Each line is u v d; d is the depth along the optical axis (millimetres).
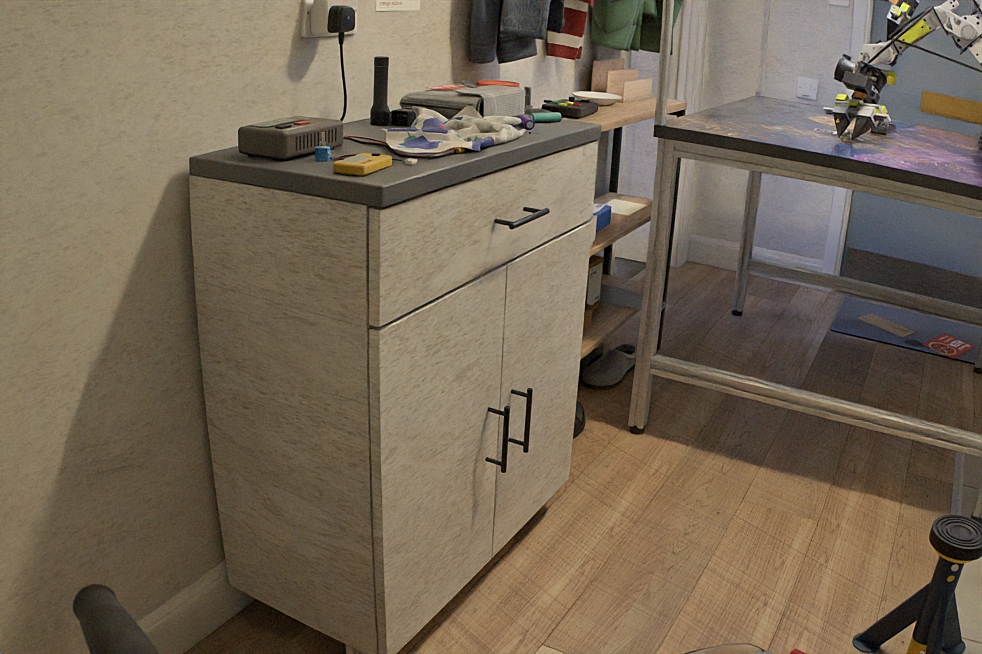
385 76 1471
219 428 1363
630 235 3687
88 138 1062
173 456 1344
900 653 1483
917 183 1743
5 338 1007
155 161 1183
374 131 1439
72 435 1143
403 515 1296
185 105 1207
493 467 1548
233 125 1308
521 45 1883
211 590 1465
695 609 1631
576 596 1664
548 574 1727
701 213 3701
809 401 2032
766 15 2799
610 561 1776
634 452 2209
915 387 2645
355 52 1531
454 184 1225
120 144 1116
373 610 1319
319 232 1131
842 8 3127
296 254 1163
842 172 1831
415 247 1167
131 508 1276
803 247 3524
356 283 1127
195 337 1340
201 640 1458
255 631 1501
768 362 2785
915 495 2028
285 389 1255
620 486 2054
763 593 1677
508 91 1615
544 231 1521
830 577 1722
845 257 3448
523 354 1556
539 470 1751
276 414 1282
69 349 1112
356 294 1132
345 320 1155
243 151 1207
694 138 1967
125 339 1206
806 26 3224
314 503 1303
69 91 1012
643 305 2174
